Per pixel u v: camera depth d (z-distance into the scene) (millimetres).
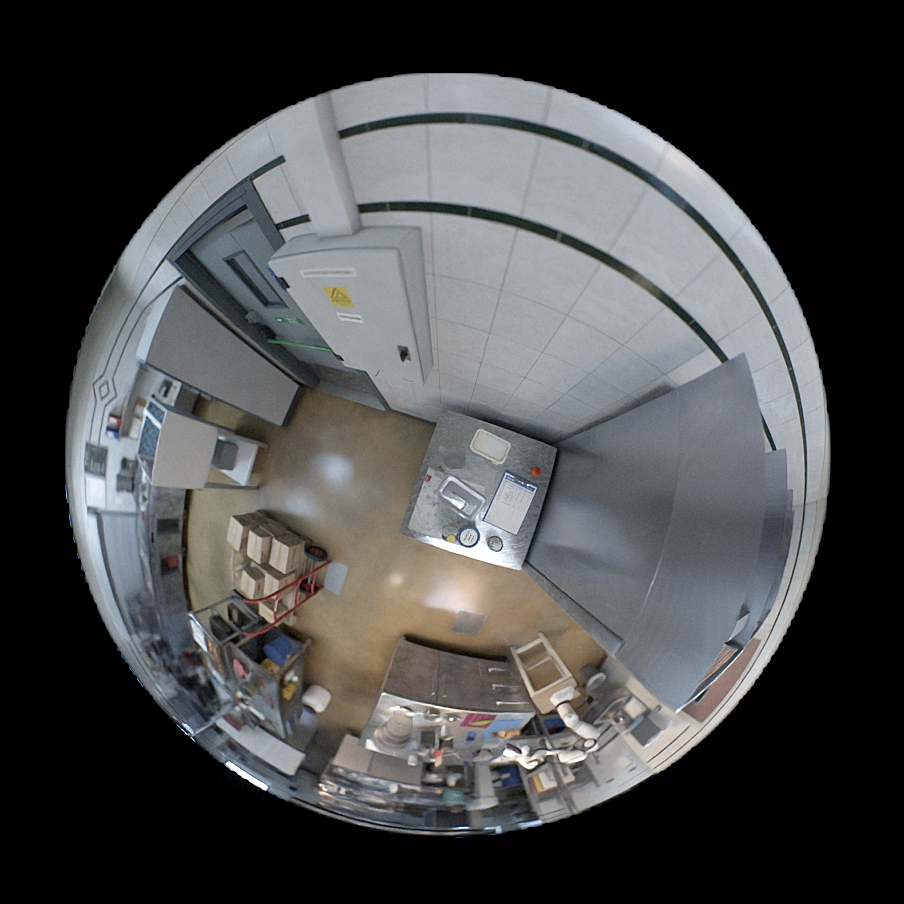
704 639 125
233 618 1513
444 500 1194
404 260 380
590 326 489
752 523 132
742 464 189
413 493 1205
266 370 1589
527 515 1191
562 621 1862
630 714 677
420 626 1865
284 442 2144
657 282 250
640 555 441
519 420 1357
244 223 301
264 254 511
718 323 202
